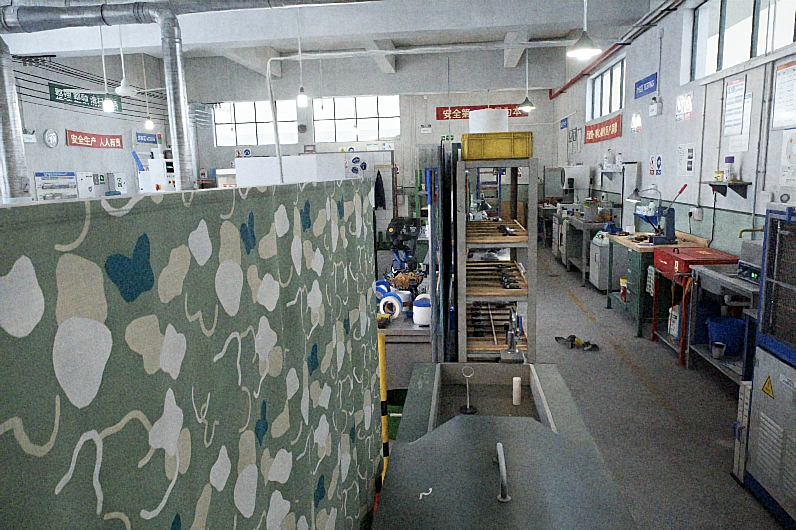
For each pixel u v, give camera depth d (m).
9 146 4.661
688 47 5.576
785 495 2.384
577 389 4.054
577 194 9.305
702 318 4.430
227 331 0.558
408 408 1.648
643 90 6.744
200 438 0.504
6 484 0.285
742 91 4.368
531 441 1.262
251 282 0.617
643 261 5.102
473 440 1.275
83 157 10.117
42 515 0.304
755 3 4.368
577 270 8.630
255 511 0.617
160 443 0.421
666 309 5.194
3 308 0.281
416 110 13.736
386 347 2.747
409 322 2.773
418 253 6.803
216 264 0.538
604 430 3.414
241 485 0.586
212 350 0.530
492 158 2.257
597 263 6.981
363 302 1.253
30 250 0.301
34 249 0.306
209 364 0.523
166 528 0.427
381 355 2.491
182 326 0.466
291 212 0.752
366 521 1.247
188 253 0.486
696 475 2.893
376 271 5.452
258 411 0.635
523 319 5.969
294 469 0.783
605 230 6.063
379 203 11.719
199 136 14.450
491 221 3.034
